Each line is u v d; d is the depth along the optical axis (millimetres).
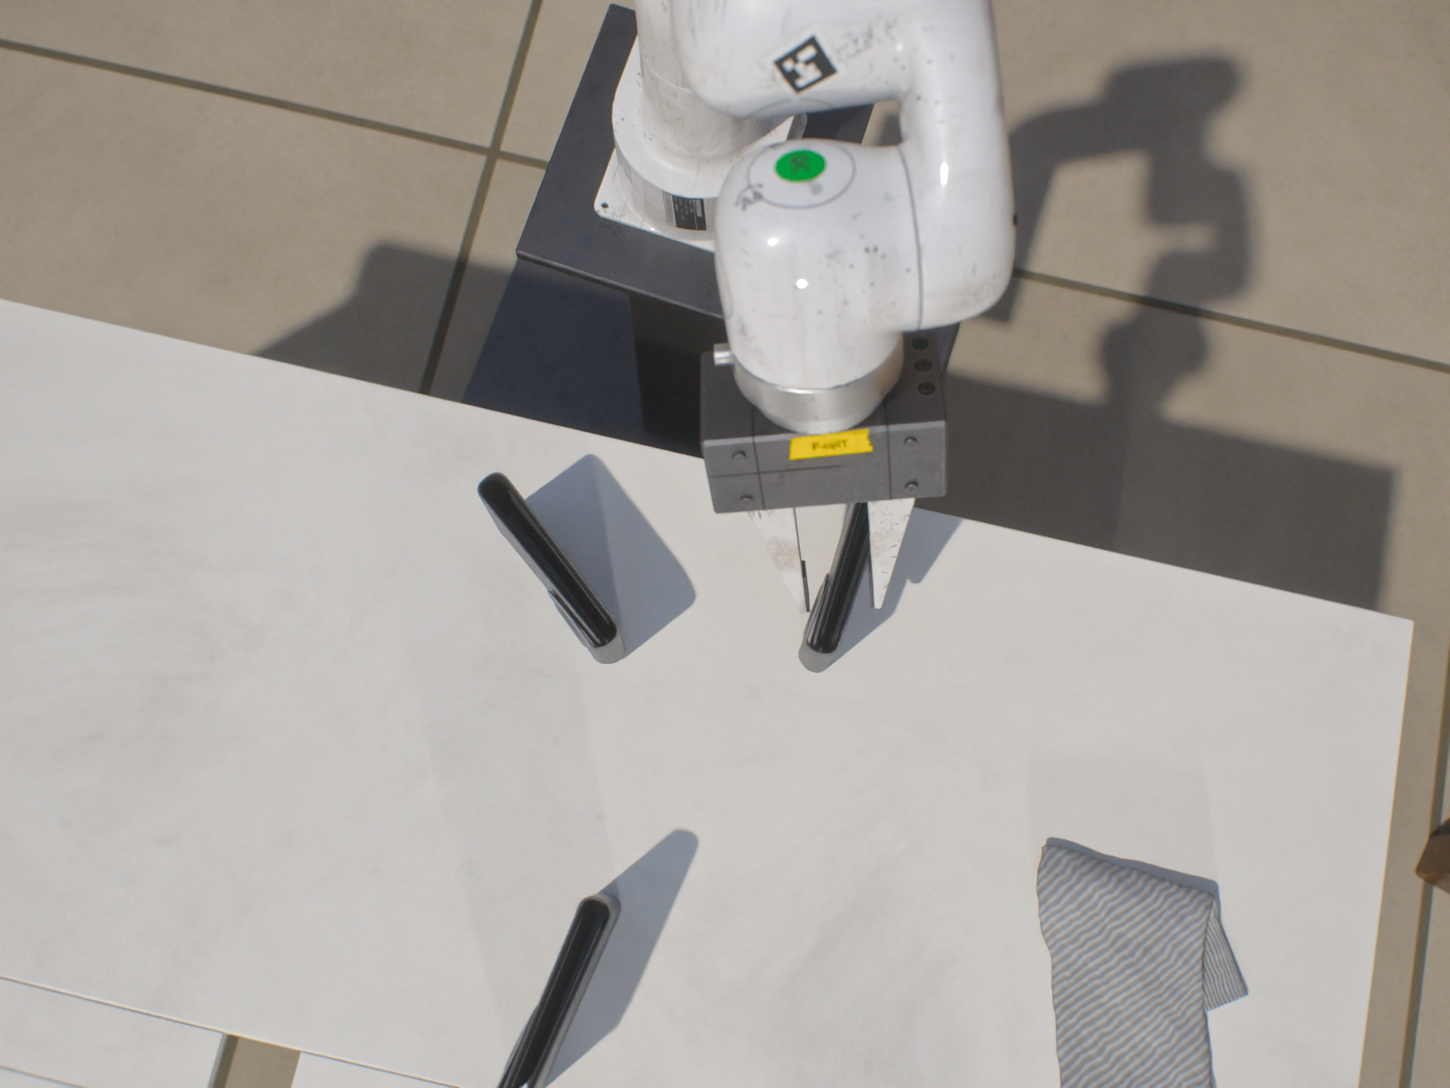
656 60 876
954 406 1631
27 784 803
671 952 798
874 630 845
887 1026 794
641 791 817
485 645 833
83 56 1684
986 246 565
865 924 806
